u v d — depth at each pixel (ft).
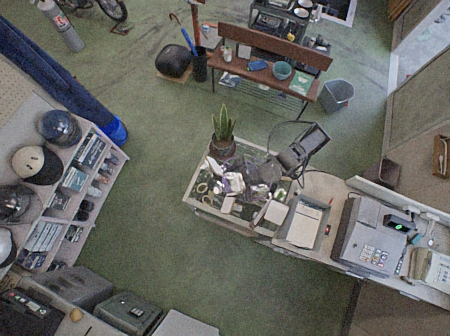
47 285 4.098
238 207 4.615
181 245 6.472
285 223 3.510
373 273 3.290
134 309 4.970
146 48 8.905
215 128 3.629
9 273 4.496
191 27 9.335
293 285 6.128
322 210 3.473
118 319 4.302
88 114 5.711
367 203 3.374
